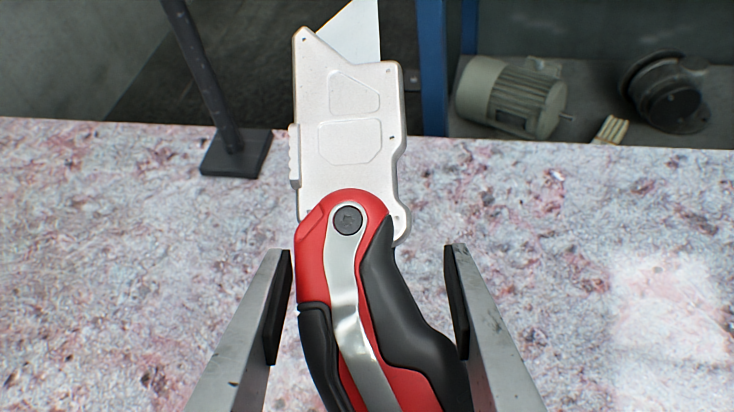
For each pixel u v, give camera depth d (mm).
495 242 485
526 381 98
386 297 134
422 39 913
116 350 463
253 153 570
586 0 1424
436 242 492
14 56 1524
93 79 1806
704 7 1373
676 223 476
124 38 1923
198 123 1802
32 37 1572
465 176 535
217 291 487
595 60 1436
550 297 447
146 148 611
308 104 153
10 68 1516
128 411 429
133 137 625
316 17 2098
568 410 393
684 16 1400
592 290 447
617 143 1243
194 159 592
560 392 401
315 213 142
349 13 159
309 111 152
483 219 502
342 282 135
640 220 482
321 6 2140
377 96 151
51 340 476
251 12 2169
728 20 1384
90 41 1777
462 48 1506
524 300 448
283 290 135
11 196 589
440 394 128
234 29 2111
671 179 505
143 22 2008
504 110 1230
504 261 472
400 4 2087
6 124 664
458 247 143
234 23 2136
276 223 526
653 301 435
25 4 1540
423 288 465
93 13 1778
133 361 455
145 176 584
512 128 1263
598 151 535
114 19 1869
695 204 486
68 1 1679
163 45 2098
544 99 1190
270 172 568
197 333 464
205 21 2167
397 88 150
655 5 1395
